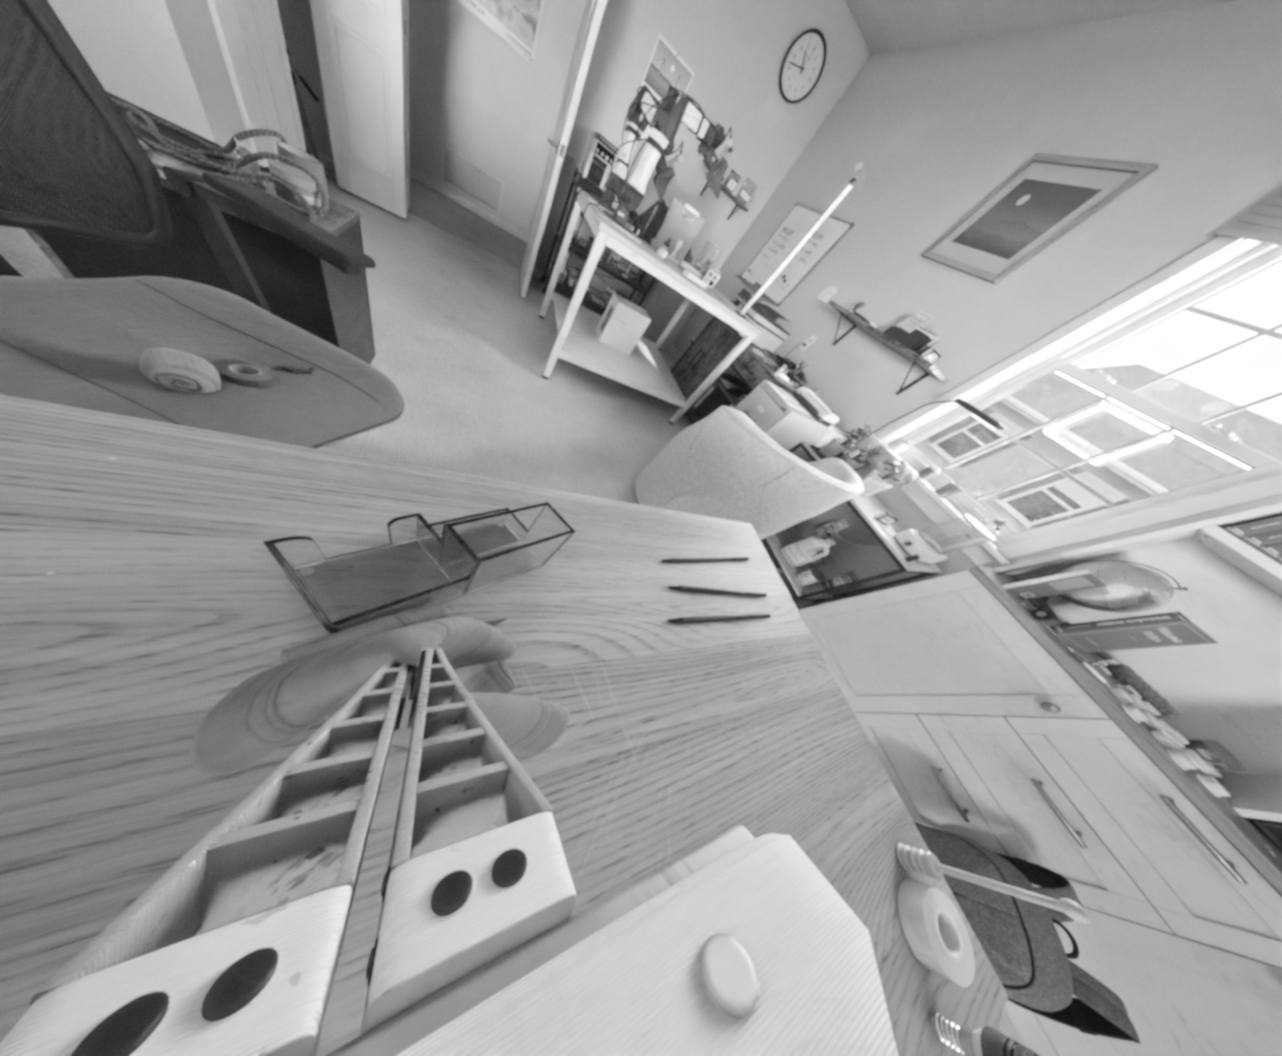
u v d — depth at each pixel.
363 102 1.865
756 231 2.810
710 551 0.435
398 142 2.024
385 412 0.685
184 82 1.012
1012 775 0.913
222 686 0.159
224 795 0.141
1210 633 0.909
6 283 0.453
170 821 0.131
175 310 0.559
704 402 2.458
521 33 2.460
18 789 0.121
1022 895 0.229
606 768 0.218
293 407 0.561
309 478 0.241
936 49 1.787
